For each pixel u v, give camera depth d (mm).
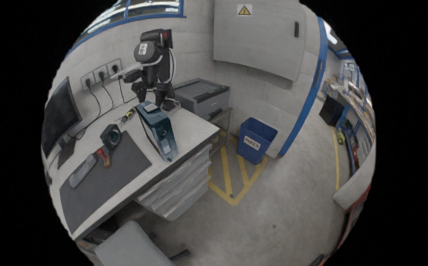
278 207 906
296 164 1245
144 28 479
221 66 1148
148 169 352
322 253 355
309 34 381
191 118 549
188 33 739
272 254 595
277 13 352
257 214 881
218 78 1273
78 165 321
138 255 318
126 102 691
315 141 1553
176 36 692
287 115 950
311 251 472
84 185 263
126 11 271
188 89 920
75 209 180
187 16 608
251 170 1210
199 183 697
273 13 371
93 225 185
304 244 572
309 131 1739
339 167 1135
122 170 335
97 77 423
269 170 1203
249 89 1094
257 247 669
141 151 397
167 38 391
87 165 301
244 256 624
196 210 920
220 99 892
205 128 499
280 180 1109
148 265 290
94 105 531
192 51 887
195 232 784
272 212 879
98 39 281
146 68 292
